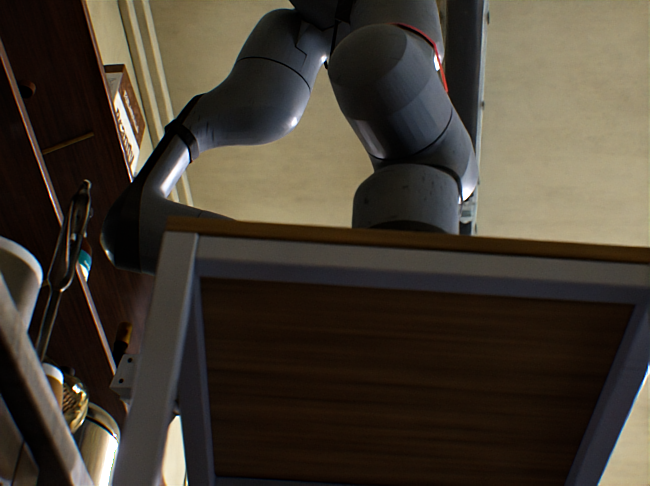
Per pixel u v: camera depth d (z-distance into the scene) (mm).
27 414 967
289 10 1533
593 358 987
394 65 1167
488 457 1119
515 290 878
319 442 1108
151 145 3565
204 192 3880
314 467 1145
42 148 2366
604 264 883
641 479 5254
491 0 3235
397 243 882
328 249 875
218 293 935
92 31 2140
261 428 1092
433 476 1151
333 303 940
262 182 3833
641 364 947
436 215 1115
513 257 882
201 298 940
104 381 2318
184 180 3778
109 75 2591
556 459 1118
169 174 1427
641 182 3774
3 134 1794
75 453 1066
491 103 3531
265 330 971
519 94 3499
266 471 1154
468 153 1269
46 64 2192
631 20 3272
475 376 1013
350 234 885
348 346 985
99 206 2496
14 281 1020
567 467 1129
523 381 1017
